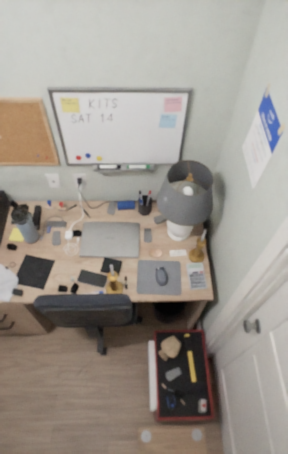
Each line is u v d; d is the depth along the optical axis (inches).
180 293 64.13
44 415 77.20
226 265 61.67
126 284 62.91
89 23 44.46
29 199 76.97
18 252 68.57
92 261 67.77
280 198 38.71
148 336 87.81
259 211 45.23
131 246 69.05
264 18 43.01
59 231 70.84
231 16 44.11
